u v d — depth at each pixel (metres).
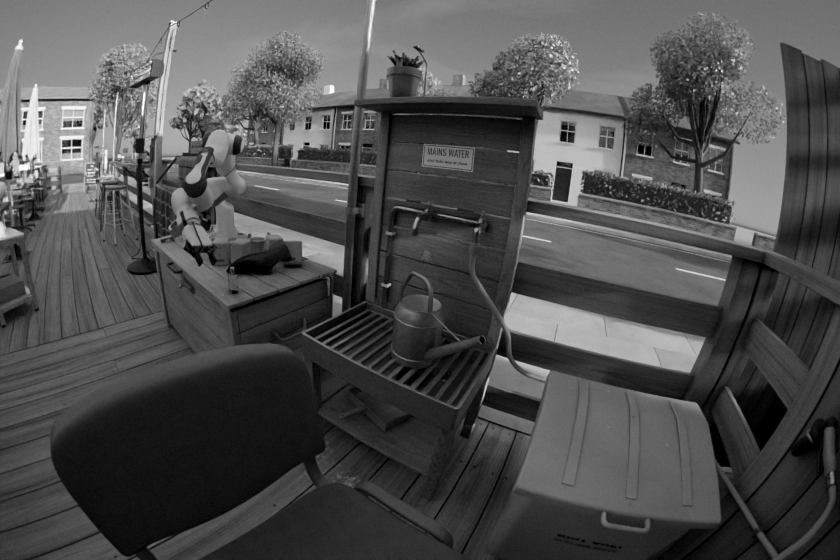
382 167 1.208
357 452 1.050
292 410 0.483
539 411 0.708
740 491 0.258
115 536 0.170
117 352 1.244
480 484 0.908
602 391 0.735
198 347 1.348
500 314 1.025
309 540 0.366
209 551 0.486
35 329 1.060
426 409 0.776
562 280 0.986
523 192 0.935
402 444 0.968
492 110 0.895
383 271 1.290
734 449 0.397
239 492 0.387
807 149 0.404
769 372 0.388
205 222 2.382
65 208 4.247
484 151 0.999
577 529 0.436
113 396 0.263
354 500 0.465
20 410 0.534
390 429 1.040
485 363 0.936
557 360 1.017
